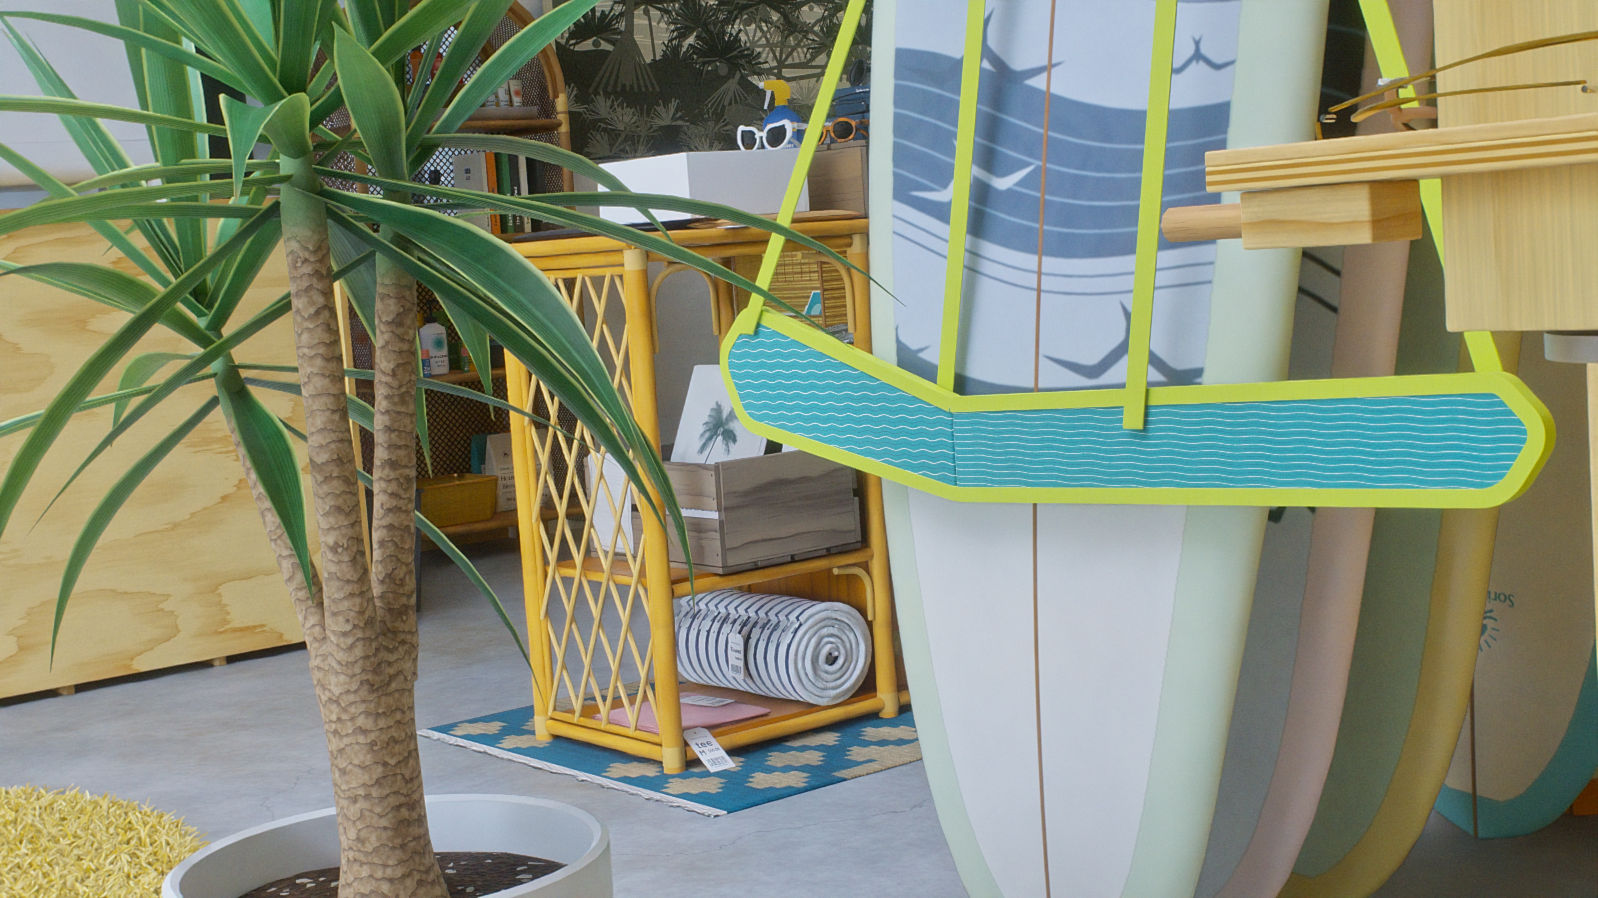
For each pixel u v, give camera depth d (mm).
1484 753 2449
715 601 3483
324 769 3348
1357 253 1869
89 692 4136
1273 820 2006
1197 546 1791
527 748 3375
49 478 4073
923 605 2078
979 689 2030
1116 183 1835
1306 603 1941
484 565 5503
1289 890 2232
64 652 4102
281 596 4384
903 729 3322
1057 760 1960
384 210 1448
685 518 3237
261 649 4483
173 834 2898
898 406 2032
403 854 1602
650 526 3108
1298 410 1662
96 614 4139
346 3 1676
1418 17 1828
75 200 1370
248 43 1438
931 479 2006
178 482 4237
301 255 1508
